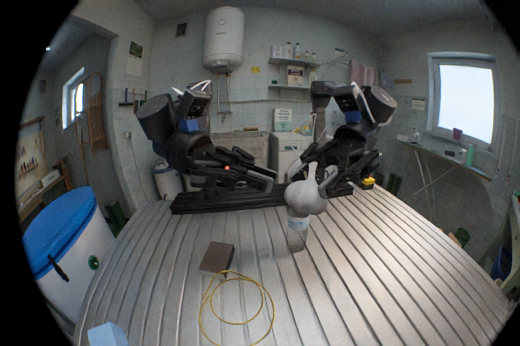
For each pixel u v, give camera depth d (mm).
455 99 851
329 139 1464
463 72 586
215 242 385
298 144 1410
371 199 646
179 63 1270
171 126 195
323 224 513
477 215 642
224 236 460
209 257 334
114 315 102
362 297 251
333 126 2000
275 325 211
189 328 172
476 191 682
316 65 1566
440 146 1142
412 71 1244
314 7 1150
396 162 1896
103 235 405
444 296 159
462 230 786
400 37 1157
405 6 571
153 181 1537
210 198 556
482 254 459
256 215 553
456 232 810
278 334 192
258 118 1800
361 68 1332
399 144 1798
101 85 610
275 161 1583
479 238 559
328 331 191
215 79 1486
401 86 1516
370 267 330
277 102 1773
